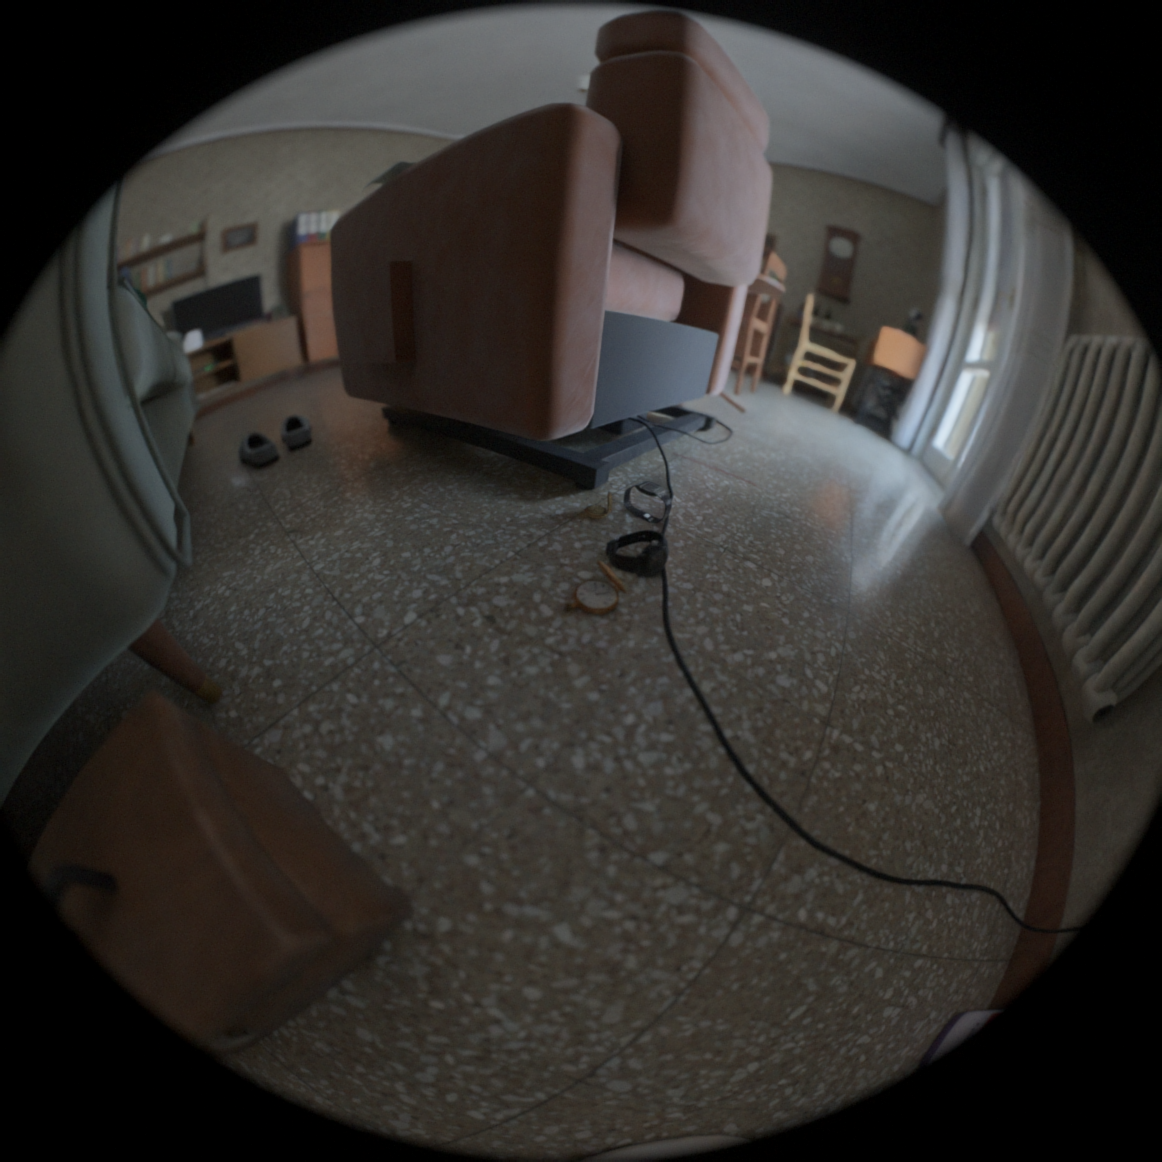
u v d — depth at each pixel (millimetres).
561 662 317
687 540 475
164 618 282
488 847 192
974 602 436
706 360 709
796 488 669
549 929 148
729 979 107
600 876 181
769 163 1063
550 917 155
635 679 308
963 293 603
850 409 2480
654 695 297
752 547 478
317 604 340
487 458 634
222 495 530
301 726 235
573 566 417
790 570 446
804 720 276
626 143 162
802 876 166
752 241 390
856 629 368
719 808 219
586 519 494
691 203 231
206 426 1144
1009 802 144
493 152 155
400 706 268
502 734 261
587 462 528
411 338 420
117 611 96
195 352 1050
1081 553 152
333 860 132
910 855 152
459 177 194
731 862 185
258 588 347
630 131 143
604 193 209
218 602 320
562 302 298
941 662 325
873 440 1439
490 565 408
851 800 210
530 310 303
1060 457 198
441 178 200
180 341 559
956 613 406
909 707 278
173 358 282
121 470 79
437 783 223
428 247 295
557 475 592
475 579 389
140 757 68
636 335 455
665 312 640
